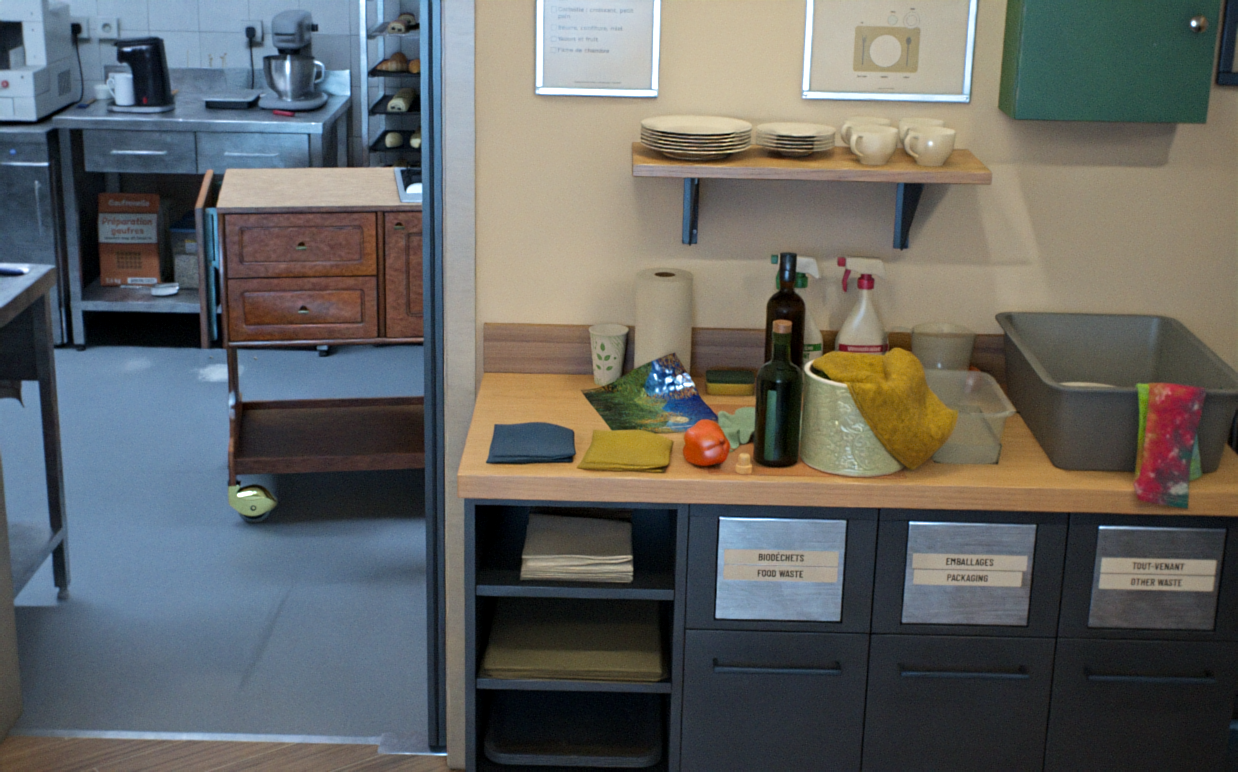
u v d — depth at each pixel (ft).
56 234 21.665
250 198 16.140
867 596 10.066
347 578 15.619
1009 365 11.141
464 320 11.528
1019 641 10.139
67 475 17.913
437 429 12.062
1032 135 11.180
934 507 9.826
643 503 9.913
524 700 11.230
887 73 11.059
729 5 10.961
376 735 12.944
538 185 11.304
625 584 10.172
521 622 10.861
